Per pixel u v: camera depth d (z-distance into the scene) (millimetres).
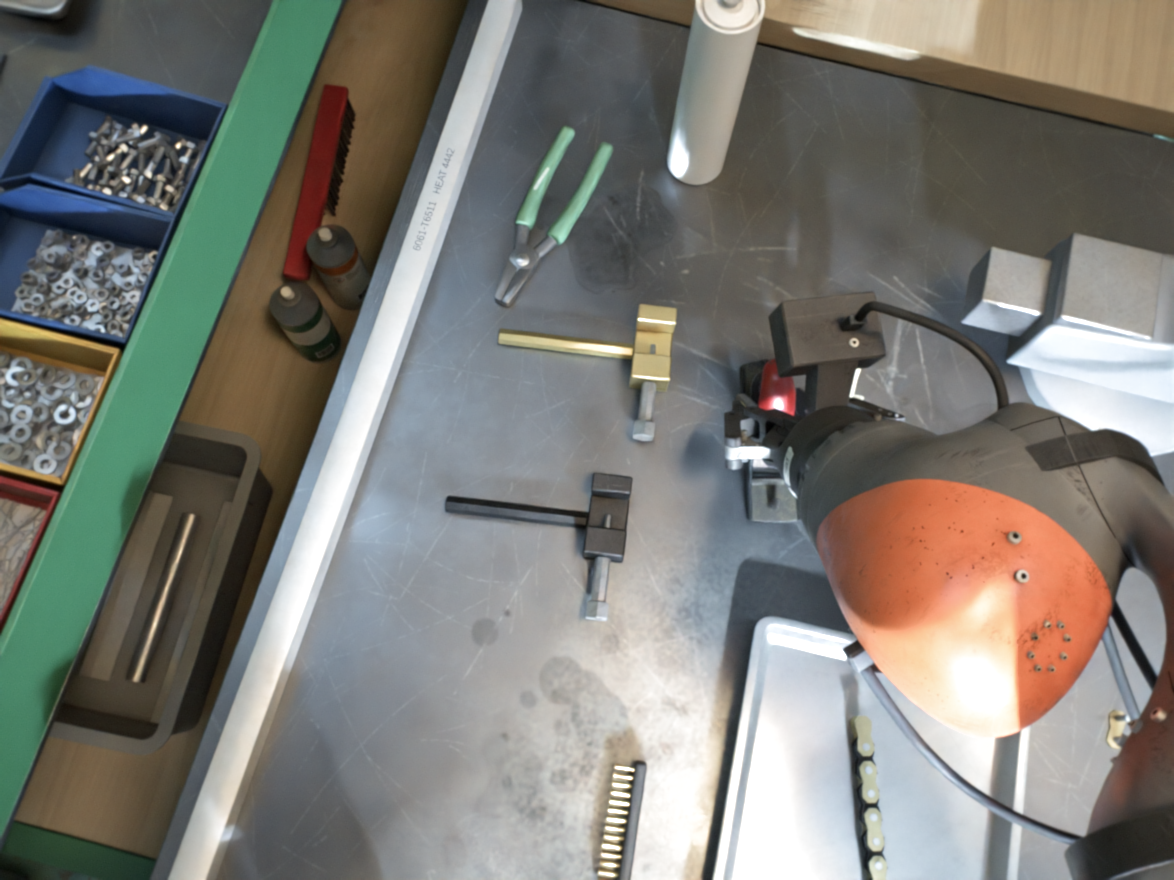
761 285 873
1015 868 723
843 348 671
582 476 819
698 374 848
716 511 814
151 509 1499
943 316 869
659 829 745
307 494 808
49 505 729
